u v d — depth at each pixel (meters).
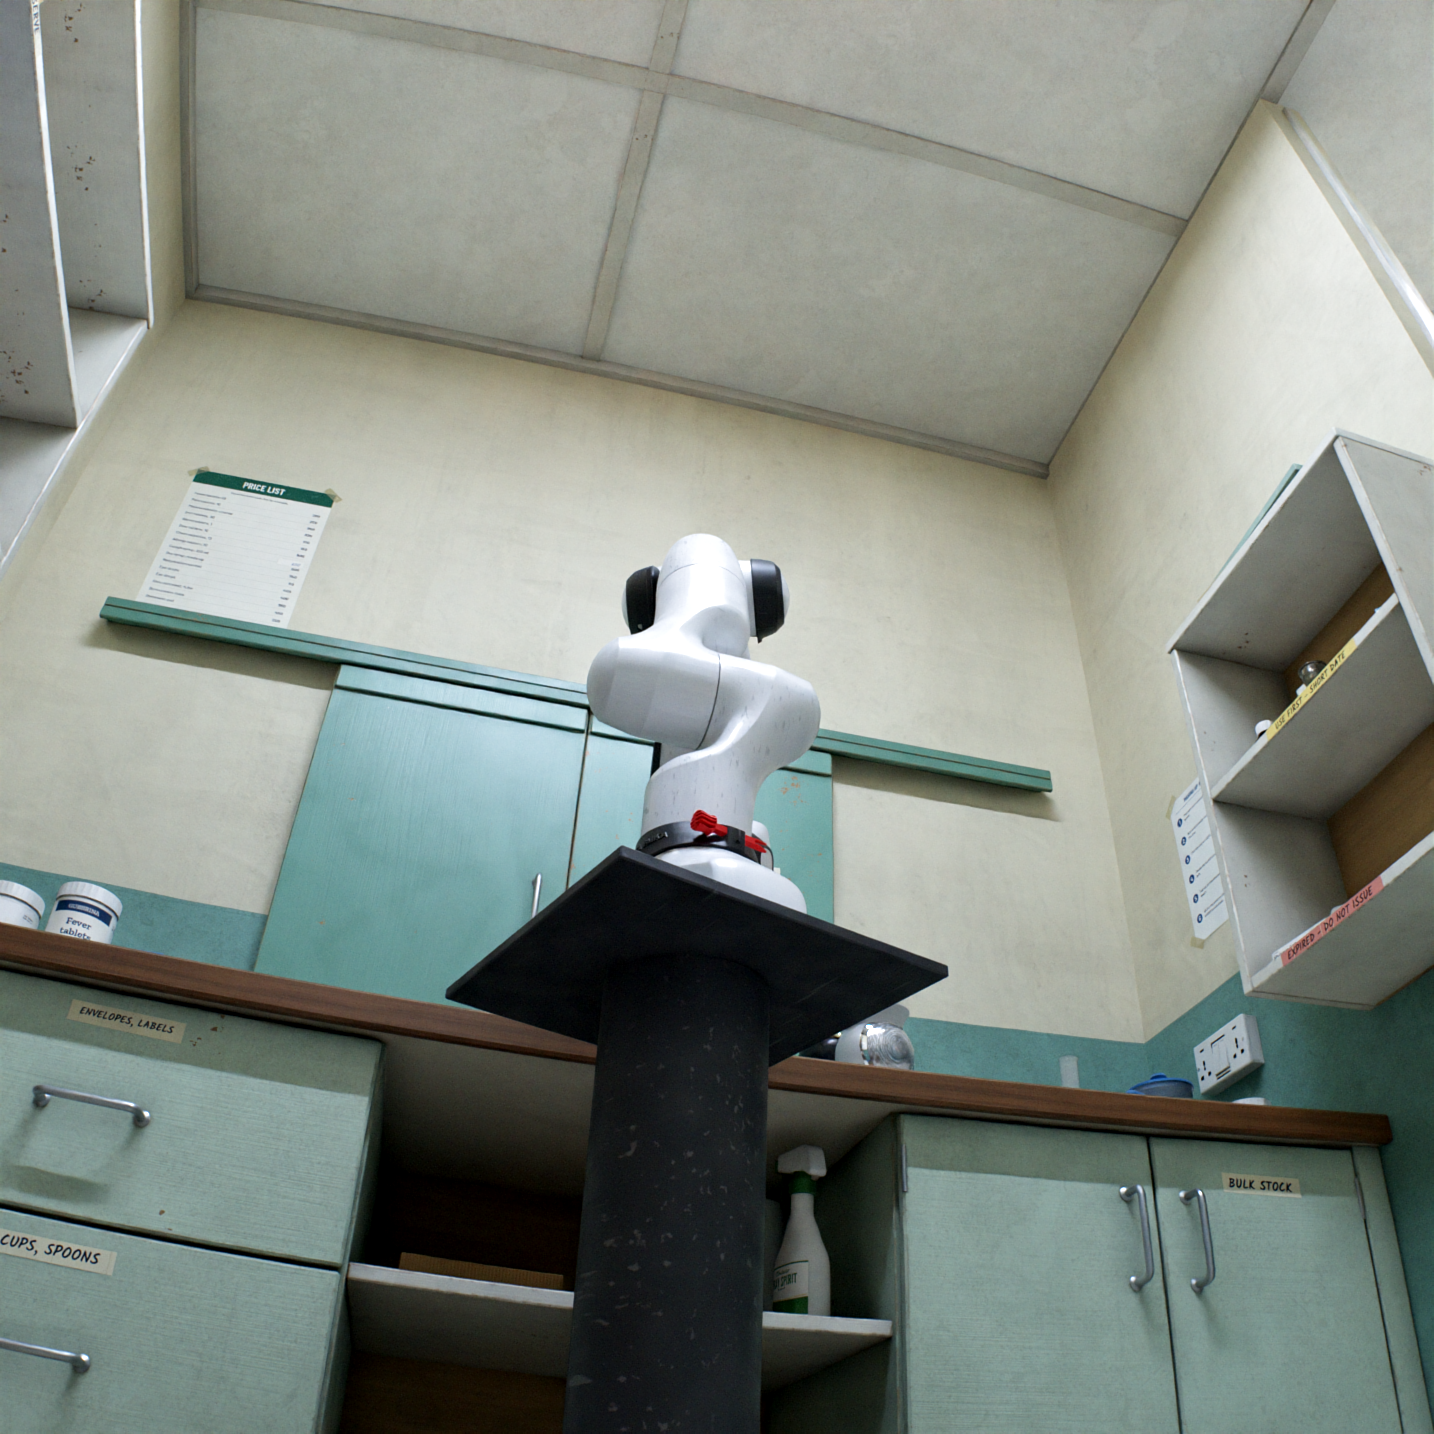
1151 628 2.503
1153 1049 2.187
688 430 2.944
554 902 1.040
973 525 2.995
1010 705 2.656
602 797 2.213
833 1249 1.542
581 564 2.592
